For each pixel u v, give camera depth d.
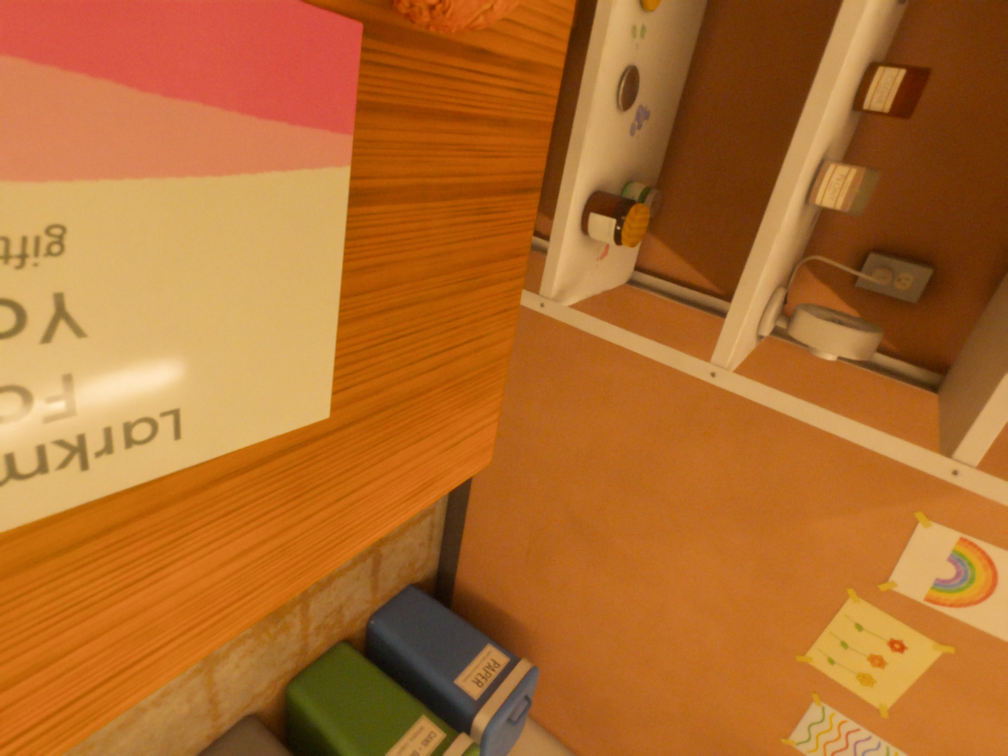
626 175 1.232
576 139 1.038
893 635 1.401
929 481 1.259
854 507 1.369
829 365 1.310
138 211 0.079
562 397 1.792
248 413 0.109
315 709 1.799
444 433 0.258
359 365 0.194
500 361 0.274
